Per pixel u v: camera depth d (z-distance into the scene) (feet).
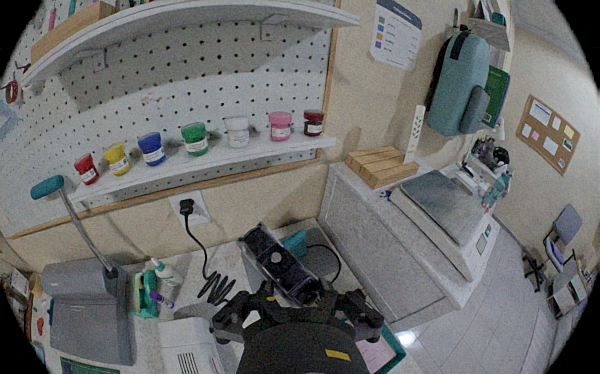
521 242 3.652
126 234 1.019
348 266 1.545
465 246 0.708
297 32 0.743
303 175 1.504
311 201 1.767
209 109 0.812
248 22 0.624
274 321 0.343
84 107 0.430
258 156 0.824
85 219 0.746
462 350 1.753
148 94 0.612
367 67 1.117
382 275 1.128
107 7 0.188
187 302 1.028
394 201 1.096
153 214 1.064
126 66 0.473
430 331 2.399
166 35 0.494
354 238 1.387
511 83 3.157
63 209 0.542
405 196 1.031
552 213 2.172
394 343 0.835
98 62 0.363
